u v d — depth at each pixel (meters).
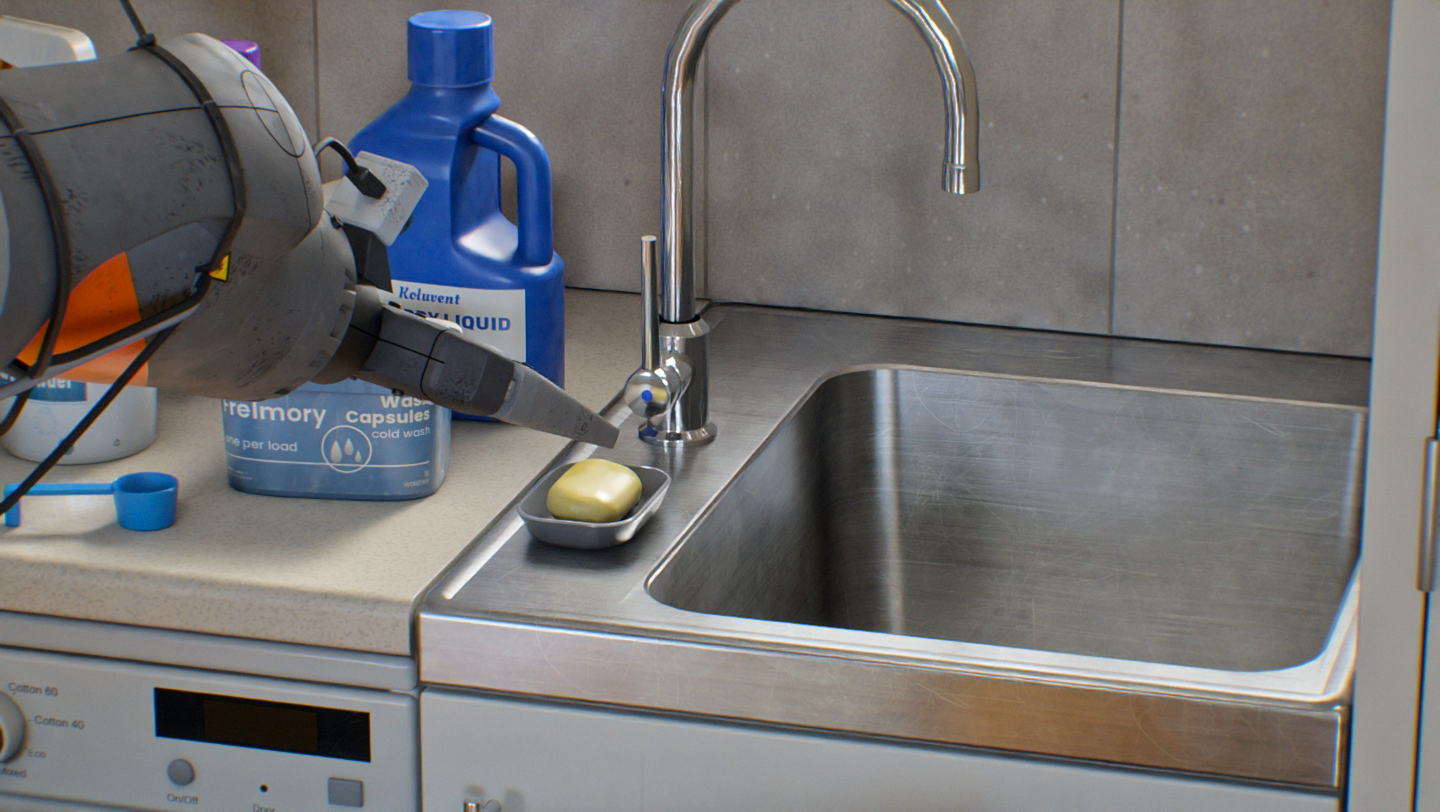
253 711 2.596
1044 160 2.983
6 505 1.691
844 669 2.438
